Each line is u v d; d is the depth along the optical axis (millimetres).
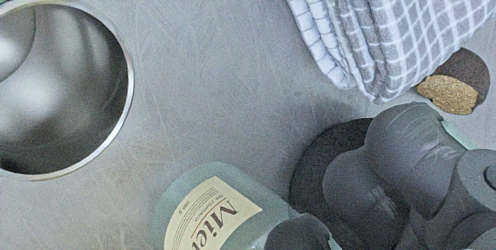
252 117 444
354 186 137
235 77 427
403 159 120
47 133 295
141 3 379
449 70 481
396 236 133
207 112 425
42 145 287
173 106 410
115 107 280
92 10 256
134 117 399
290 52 444
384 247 135
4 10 239
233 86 429
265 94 444
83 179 394
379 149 123
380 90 415
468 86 479
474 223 110
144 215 424
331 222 443
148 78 396
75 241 404
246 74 431
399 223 133
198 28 403
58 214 392
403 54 389
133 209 418
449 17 412
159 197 426
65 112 302
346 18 391
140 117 401
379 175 126
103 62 288
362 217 137
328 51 447
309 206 454
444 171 117
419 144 119
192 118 420
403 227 133
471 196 111
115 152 399
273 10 427
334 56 429
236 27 416
